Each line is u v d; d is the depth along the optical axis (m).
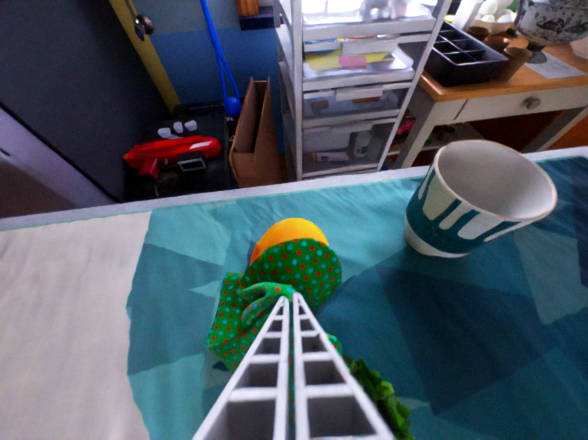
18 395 0.168
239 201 0.269
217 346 0.153
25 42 0.383
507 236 0.237
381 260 0.225
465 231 0.159
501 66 0.536
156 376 0.174
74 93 0.470
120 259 0.229
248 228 0.248
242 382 0.056
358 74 0.513
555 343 0.182
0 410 0.163
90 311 0.201
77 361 0.180
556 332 0.186
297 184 0.284
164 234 0.245
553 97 0.632
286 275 0.148
